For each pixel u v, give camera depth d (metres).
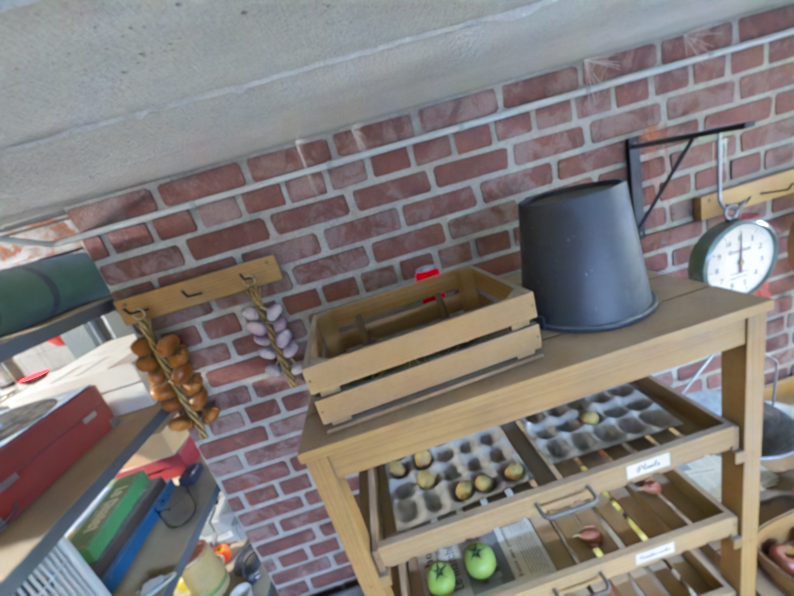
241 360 1.006
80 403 0.891
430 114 0.891
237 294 0.950
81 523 0.939
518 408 0.556
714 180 1.042
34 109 0.367
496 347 0.558
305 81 0.503
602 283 0.589
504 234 1.004
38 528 0.645
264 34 0.354
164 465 1.213
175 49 0.334
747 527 0.702
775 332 1.227
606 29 0.688
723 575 0.795
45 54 0.288
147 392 1.033
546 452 0.720
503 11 0.468
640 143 0.932
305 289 0.975
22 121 0.385
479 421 0.553
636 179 0.993
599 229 0.571
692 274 0.805
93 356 1.209
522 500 0.612
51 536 0.633
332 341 0.760
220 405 1.031
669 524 0.756
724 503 0.728
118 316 3.285
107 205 0.854
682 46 0.929
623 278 0.588
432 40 0.489
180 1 0.273
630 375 0.568
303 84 0.512
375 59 0.497
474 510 0.617
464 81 0.776
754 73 0.972
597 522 0.801
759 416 0.624
